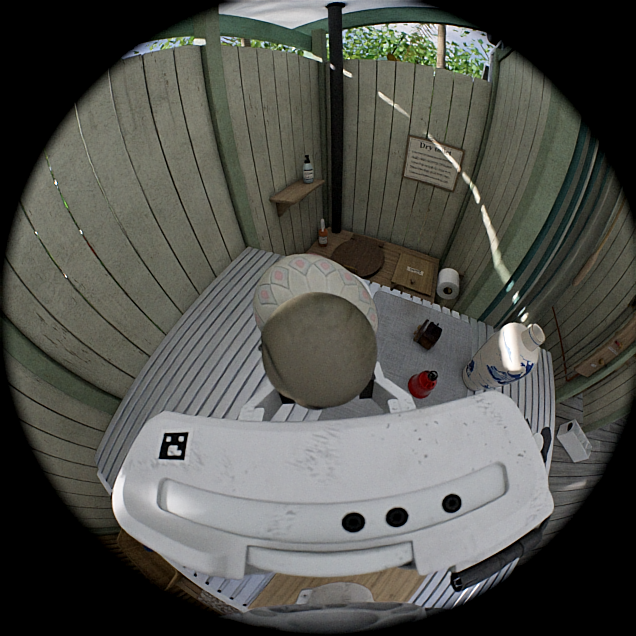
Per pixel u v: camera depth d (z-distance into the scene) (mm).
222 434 79
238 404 470
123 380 533
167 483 54
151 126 321
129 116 236
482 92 481
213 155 589
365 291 185
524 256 417
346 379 84
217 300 674
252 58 407
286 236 1296
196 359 550
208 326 612
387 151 1069
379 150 1086
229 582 166
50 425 196
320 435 79
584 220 241
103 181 285
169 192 511
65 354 296
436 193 1132
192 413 447
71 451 255
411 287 1262
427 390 428
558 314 903
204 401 474
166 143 403
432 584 146
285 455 71
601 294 474
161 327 674
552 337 924
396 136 964
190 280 755
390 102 799
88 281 351
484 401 79
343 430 80
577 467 552
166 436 73
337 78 712
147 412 432
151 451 64
